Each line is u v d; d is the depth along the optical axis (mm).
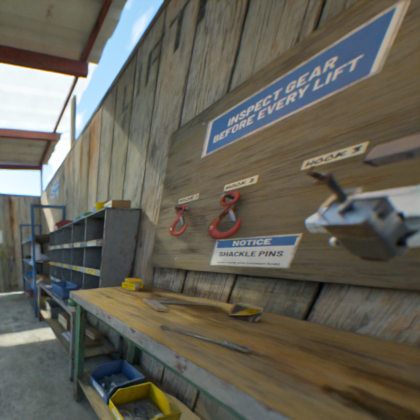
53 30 1416
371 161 265
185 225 760
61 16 1314
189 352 366
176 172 814
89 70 1770
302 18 473
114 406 808
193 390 855
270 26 527
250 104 562
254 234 580
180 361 357
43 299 2943
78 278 1639
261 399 250
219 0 635
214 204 681
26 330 2188
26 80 1785
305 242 483
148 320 535
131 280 906
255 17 555
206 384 312
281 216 521
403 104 354
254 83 550
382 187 380
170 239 872
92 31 1416
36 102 2063
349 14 398
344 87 411
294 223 499
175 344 398
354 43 395
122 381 1012
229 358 343
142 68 976
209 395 350
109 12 1328
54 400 1148
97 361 1538
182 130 772
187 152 760
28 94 1947
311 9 459
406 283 366
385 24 363
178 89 800
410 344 380
